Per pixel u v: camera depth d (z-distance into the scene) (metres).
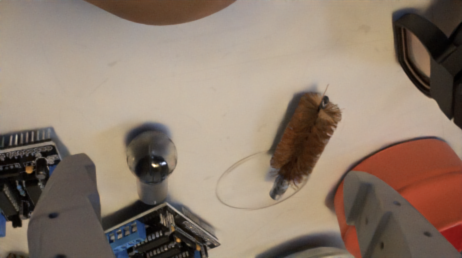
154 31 0.162
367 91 0.218
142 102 0.188
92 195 0.075
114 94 0.180
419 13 0.185
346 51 0.193
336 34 0.184
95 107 0.183
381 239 0.083
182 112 0.198
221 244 0.305
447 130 0.267
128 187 0.230
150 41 0.165
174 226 0.247
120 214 0.248
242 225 0.291
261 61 0.186
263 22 0.171
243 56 0.182
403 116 0.242
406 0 0.177
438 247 0.072
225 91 0.195
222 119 0.208
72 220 0.068
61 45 0.156
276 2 0.165
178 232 0.248
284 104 0.210
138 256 0.265
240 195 0.262
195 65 0.179
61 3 0.143
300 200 0.284
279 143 0.232
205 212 0.267
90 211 0.070
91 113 0.185
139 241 0.231
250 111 0.208
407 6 0.180
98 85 0.175
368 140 0.251
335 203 0.283
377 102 0.226
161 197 0.216
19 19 0.142
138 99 0.186
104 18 0.152
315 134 0.202
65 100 0.176
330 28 0.181
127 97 0.183
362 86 0.214
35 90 0.168
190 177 0.236
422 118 0.249
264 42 0.179
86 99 0.178
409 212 0.081
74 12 0.147
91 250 0.063
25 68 0.159
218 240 0.276
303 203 0.288
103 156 0.207
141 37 0.163
